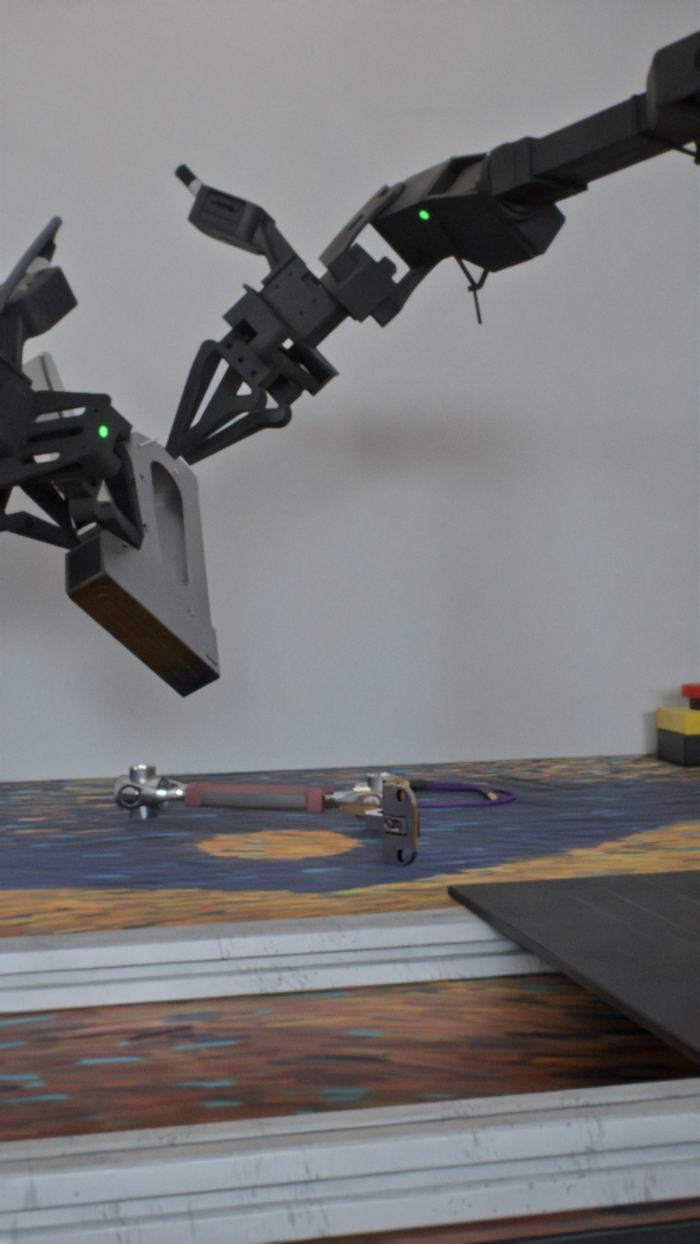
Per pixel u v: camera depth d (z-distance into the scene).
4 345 0.978
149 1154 0.502
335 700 1.677
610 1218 0.525
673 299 1.749
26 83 1.591
